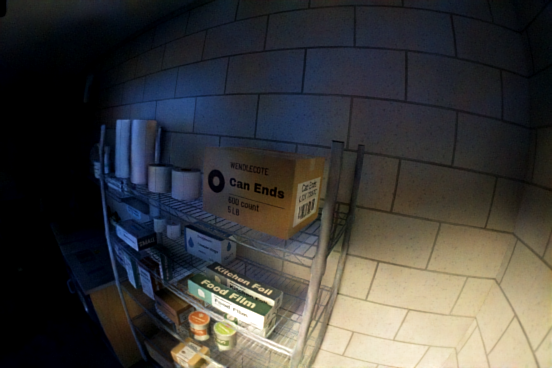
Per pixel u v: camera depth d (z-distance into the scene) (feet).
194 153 3.945
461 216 2.126
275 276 3.098
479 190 1.997
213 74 3.610
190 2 3.786
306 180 1.991
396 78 2.366
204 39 3.665
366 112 2.590
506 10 1.378
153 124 2.984
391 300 2.582
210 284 2.416
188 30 3.858
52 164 10.004
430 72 2.155
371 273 2.706
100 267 3.778
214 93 3.625
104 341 3.908
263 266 3.482
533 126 1.465
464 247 2.106
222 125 3.594
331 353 3.051
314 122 2.906
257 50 3.185
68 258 3.688
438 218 2.273
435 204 2.286
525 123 1.579
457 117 2.069
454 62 1.981
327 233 1.494
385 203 2.579
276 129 3.163
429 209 2.325
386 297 2.615
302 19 2.809
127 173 3.197
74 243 4.348
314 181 2.180
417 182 2.379
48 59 5.167
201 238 3.230
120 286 3.550
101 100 6.118
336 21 2.599
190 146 3.981
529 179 1.540
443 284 2.235
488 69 1.760
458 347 1.975
